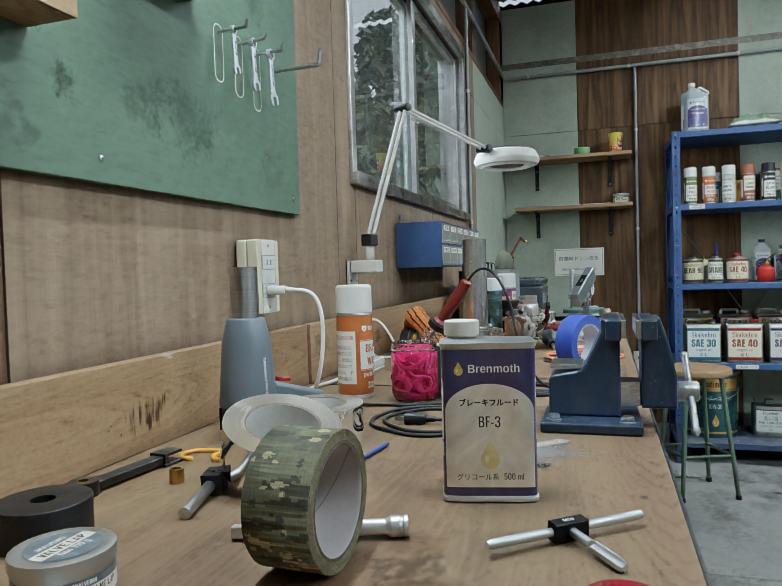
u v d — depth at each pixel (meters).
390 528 0.544
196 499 0.624
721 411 3.607
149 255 0.896
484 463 0.625
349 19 1.613
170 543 0.553
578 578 0.470
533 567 0.489
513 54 4.209
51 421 0.705
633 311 4.051
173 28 0.932
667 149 3.896
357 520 0.523
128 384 0.821
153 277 0.903
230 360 0.880
